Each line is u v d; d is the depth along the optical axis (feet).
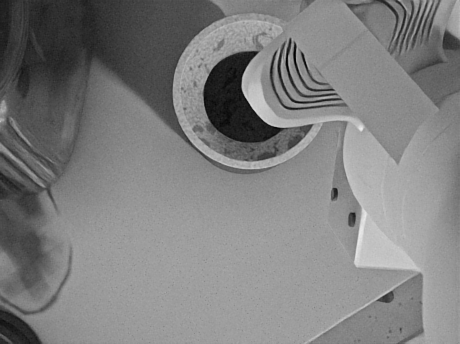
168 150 3.225
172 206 3.215
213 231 3.212
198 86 2.874
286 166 3.225
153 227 3.211
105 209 3.213
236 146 2.858
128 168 3.221
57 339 3.189
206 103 3.143
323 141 3.230
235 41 2.873
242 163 2.806
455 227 1.138
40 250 3.203
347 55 1.536
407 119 1.481
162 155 3.224
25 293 3.195
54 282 3.199
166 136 3.227
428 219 1.270
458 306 1.087
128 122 3.229
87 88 3.234
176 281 3.202
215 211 3.215
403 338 6.134
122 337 3.191
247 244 3.210
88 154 3.222
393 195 1.472
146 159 3.223
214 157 2.806
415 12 1.572
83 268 3.202
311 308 3.200
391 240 1.597
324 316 3.199
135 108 3.232
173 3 3.251
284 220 3.215
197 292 3.201
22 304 3.195
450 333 1.093
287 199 3.219
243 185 3.220
